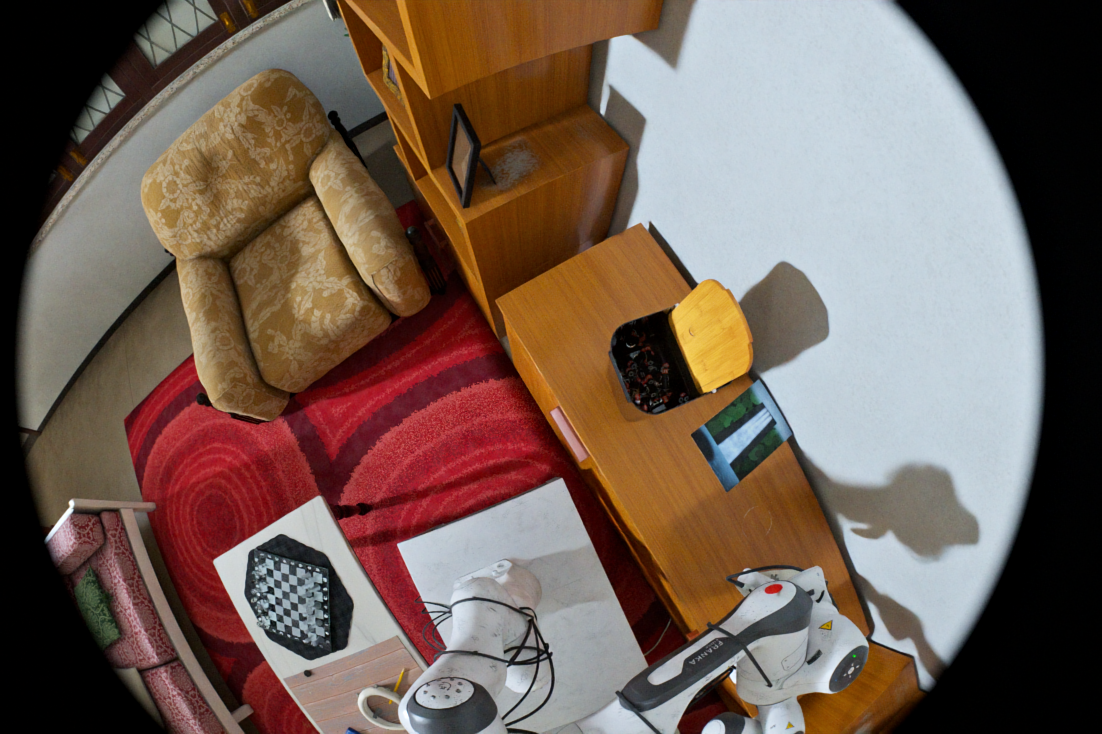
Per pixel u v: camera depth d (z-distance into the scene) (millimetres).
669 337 945
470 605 658
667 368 932
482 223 907
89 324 1555
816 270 616
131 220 1366
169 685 930
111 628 910
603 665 955
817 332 689
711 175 742
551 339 982
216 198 1223
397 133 1118
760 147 578
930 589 525
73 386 1704
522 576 978
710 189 771
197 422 1632
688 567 853
